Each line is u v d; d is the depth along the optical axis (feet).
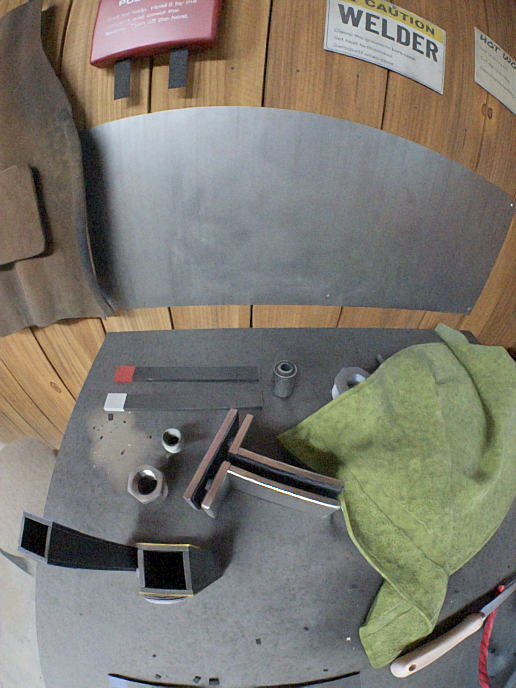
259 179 1.064
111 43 0.341
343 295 1.596
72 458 0.781
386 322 1.800
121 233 1.150
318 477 0.692
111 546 0.423
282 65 0.642
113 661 0.241
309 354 1.333
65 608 0.336
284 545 0.662
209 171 1.007
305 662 0.339
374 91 0.718
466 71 0.464
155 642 0.350
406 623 0.391
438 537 0.584
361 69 0.632
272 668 0.324
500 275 1.523
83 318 1.488
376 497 0.757
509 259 1.406
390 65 0.580
